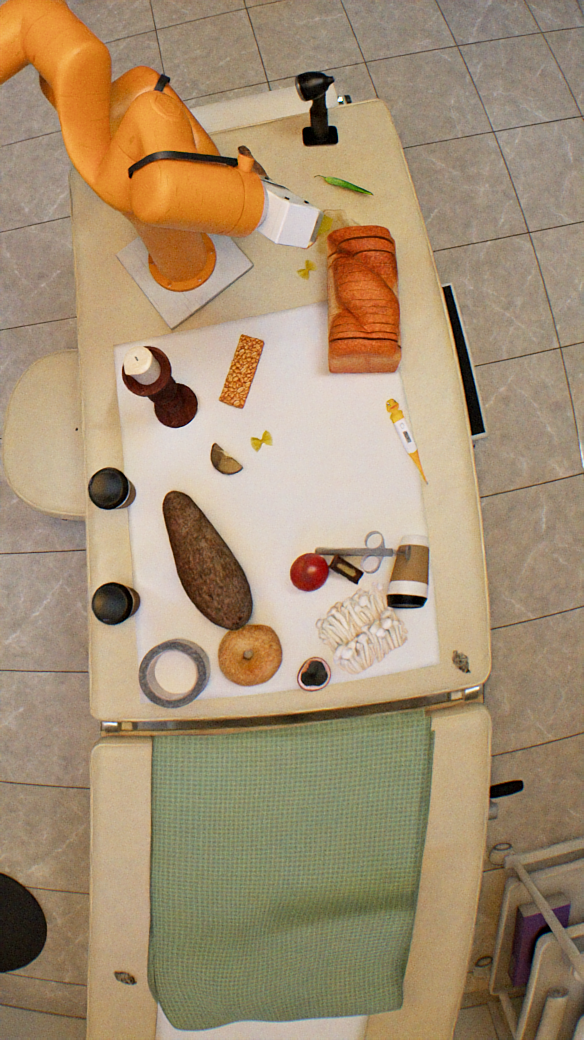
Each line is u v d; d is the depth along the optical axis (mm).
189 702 936
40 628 1789
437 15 1895
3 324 2180
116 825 938
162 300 1241
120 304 1285
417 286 1057
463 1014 783
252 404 1116
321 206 1181
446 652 835
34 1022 1188
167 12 2348
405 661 858
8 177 2374
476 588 850
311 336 1111
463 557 877
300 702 907
